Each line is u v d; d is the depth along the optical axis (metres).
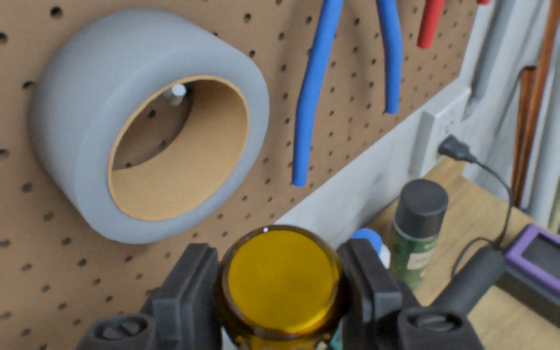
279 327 0.102
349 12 0.359
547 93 0.997
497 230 0.736
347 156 0.494
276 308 0.104
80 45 0.212
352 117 0.451
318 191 0.525
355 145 0.487
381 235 0.688
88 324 0.351
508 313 0.653
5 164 0.237
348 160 0.495
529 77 0.770
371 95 0.452
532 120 0.770
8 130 0.228
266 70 0.331
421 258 0.609
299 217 0.528
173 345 0.090
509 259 0.642
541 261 0.646
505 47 0.676
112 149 0.206
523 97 0.796
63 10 0.215
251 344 0.104
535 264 0.643
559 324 0.628
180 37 0.211
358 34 0.382
